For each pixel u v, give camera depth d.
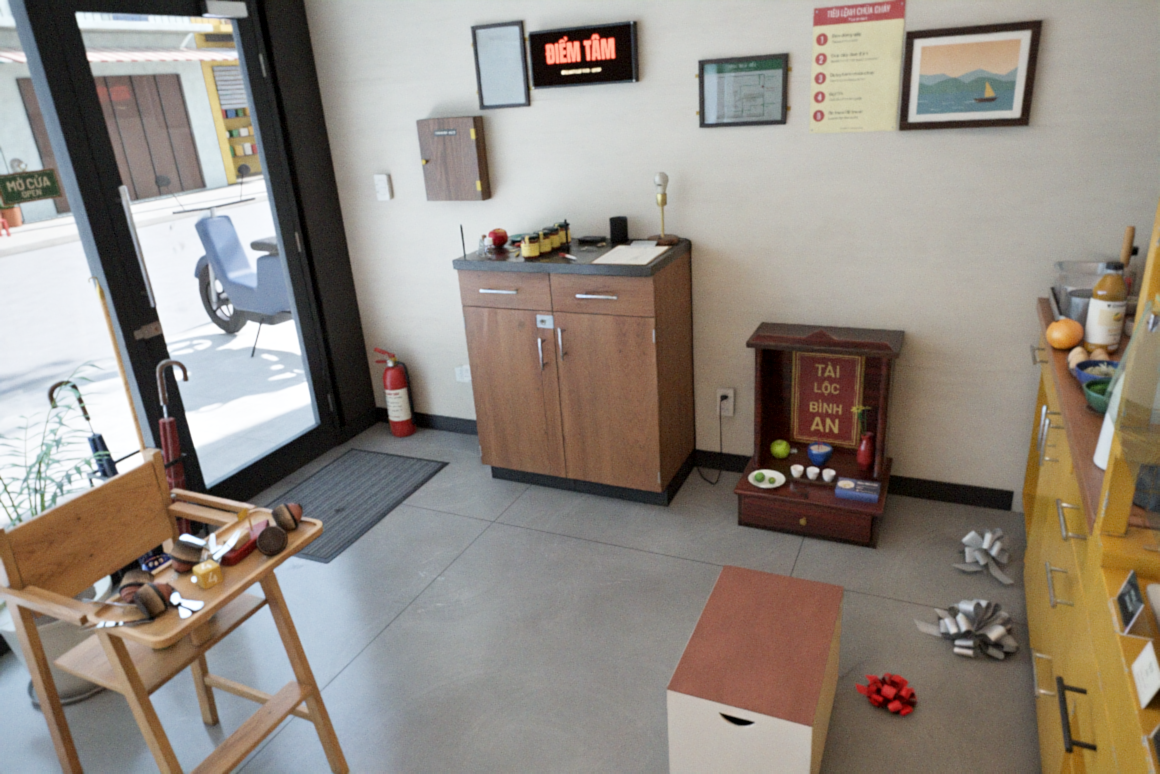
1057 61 2.516
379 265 3.986
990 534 2.780
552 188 3.425
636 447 3.173
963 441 3.072
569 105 3.257
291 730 2.277
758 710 1.793
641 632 2.570
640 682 2.359
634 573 2.877
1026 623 2.481
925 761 2.024
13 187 2.583
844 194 2.930
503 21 3.247
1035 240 2.722
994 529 2.978
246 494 3.585
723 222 3.161
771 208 3.061
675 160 3.152
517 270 3.081
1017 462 3.014
